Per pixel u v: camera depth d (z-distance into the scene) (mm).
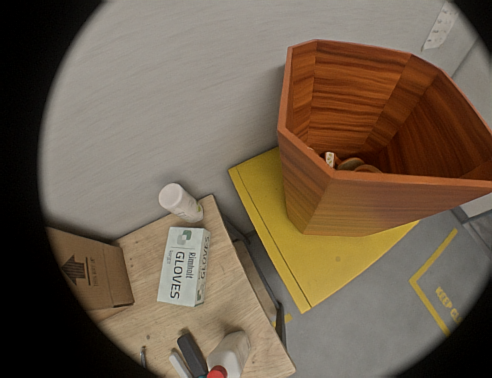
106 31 173
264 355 362
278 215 473
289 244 432
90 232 431
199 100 341
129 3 165
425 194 151
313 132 474
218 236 538
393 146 396
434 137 267
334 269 396
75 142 249
